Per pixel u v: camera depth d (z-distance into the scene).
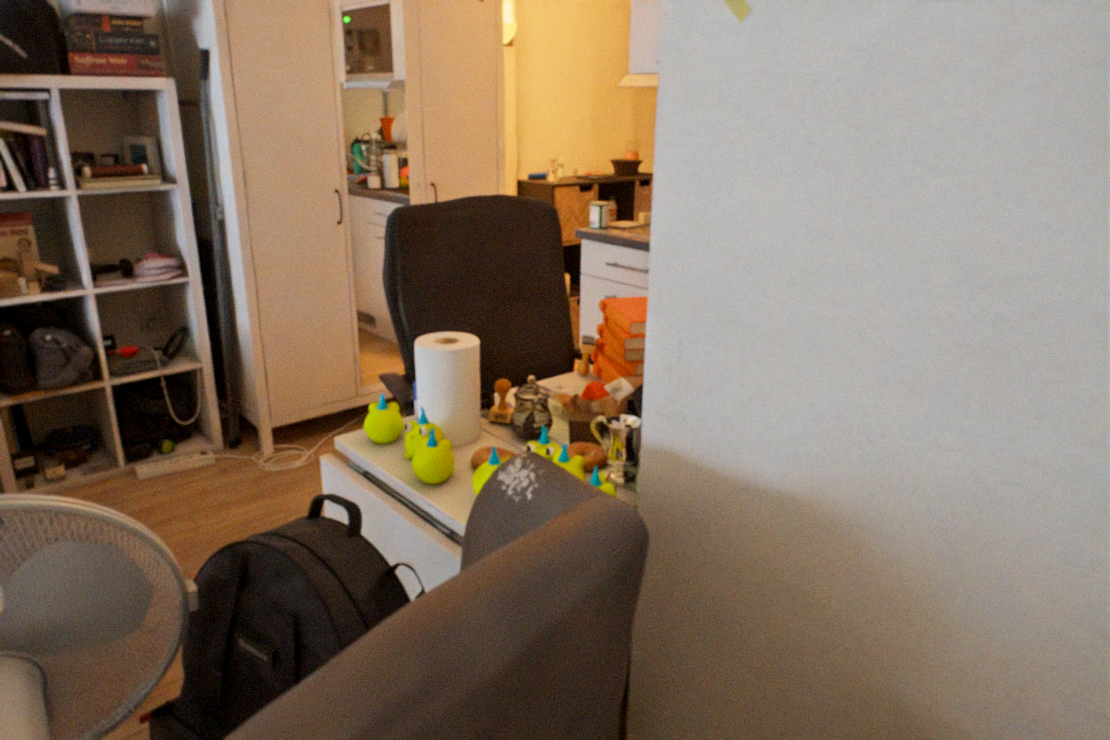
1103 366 0.588
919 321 0.686
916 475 0.716
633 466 1.531
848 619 0.802
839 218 0.723
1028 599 0.663
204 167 3.197
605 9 4.627
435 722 0.506
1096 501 0.609
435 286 2.217
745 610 0.906
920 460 0.711
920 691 0.757
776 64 0.741
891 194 0.683
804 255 0.758
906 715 0.774
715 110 0.802
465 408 1.603
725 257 0.829
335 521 1.045
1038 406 0.627
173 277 3.102
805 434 0.797
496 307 2.296
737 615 0.917
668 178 0.866
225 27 2.825
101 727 1.029
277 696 0.966
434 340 1.614
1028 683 0.677
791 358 0.792
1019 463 0.647
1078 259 0.586
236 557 0.987
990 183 0.622
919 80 0.647
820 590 0.821
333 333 3.390
